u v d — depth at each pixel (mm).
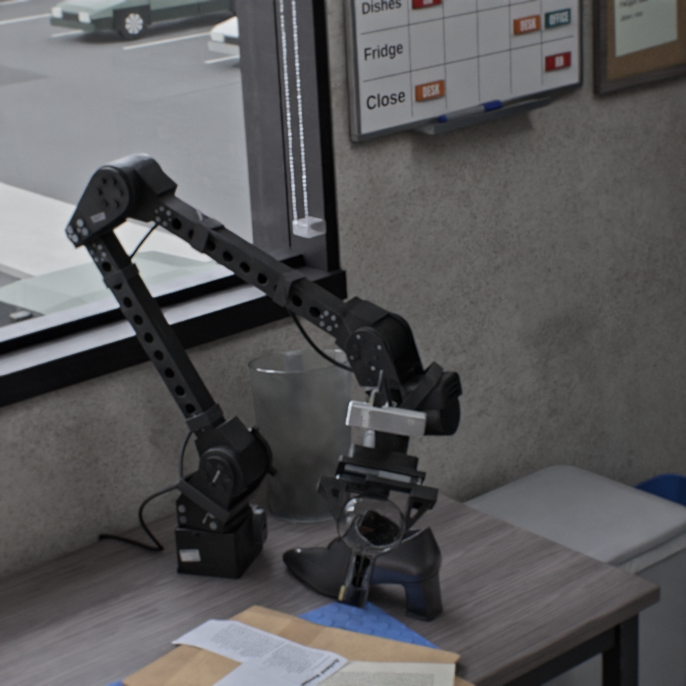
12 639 2162
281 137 2628
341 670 2024
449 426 2077
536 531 2720
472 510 2447
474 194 2770
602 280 3029
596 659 2676
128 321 2255
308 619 2161
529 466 3012
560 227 2925
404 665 2027
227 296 2519
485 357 2875
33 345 2356
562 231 2930
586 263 2990
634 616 2213
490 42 2697
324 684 1995
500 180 2803
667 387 3223
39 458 2335
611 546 2661
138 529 2446
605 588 2206
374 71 2553
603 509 2783
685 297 3197
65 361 2312
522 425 2975
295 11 2455
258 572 2300
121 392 2400
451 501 2480
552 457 3048
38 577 2320
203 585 2273
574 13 2807
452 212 2747
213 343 2487
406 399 2063
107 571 2326
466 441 2890
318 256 2613
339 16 2504
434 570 2134
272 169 2666
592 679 2681
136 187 2166
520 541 2346
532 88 2782
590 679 2678
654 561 2715
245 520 2301
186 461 2504
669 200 3102
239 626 2138
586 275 2997
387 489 2076
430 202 2710
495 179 2794
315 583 2230
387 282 2688
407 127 2617
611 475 3171
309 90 2527
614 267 3042
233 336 2509
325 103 2529
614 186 2993
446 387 2057
